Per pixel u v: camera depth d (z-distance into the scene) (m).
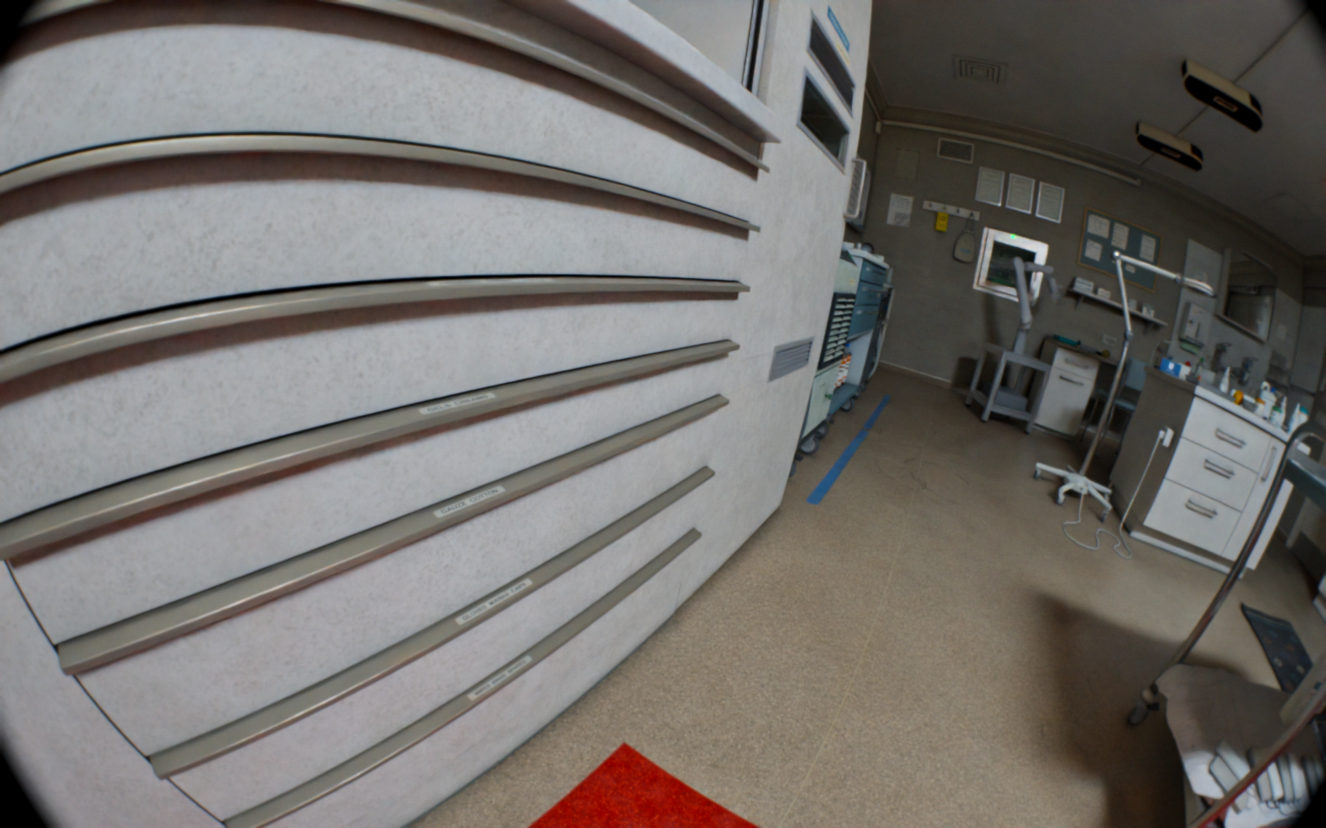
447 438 0.347
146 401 0.142
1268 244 1.336
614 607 0.686
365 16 0.172
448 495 0.363
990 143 2.956
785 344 0.988
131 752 0.093
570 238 0.391
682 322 0.594
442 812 0.436
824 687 0.781
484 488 0.396
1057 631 0.893
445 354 0.324
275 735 0.230
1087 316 2.809
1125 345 1.482
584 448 0.506
